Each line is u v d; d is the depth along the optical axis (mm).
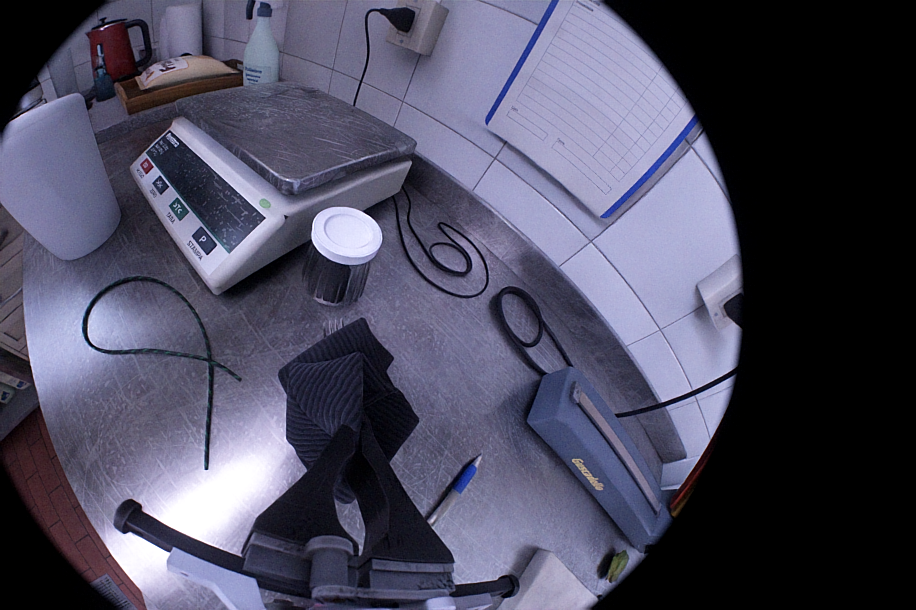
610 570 126
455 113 320
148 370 179
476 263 359
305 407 165
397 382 232
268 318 234
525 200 323
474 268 351
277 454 175
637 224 214
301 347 227
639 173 177
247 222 214
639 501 149
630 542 157
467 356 267
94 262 209
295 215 222
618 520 166
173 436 160
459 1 200
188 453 157
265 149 207
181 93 404
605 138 189
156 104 380
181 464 151
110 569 397
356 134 268
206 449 160
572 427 188
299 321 240
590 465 182
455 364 258
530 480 203
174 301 217
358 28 316
